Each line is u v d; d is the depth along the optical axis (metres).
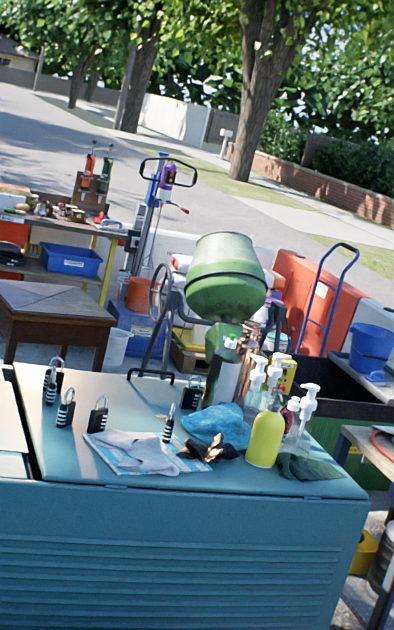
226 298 4.247
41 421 2.061
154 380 2.558
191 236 6.798
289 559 2.045
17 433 1.987
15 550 1.802
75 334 3.951
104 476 1.853
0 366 2.401
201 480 1.951
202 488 1.920
